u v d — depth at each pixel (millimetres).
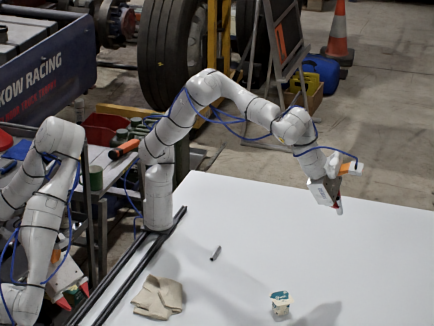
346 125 5773
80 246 3940
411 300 2567
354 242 2856
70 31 4658
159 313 2459
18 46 4566
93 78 5006
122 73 6597
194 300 2552
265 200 3106
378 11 8180
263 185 3209
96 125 5550
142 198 4330
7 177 3230
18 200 2221
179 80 5369
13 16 5021
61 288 2225
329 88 6172
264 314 2495
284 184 5003
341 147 5464
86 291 2273
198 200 3099
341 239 2872
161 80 5379
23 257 3385
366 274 2687
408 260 2763
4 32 4578
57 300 2222
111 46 5823
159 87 5426
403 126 5772
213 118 5848
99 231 3882
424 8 8291
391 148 5460
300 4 6913
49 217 2017
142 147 2724
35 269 1985
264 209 3047
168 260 2743
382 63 6879
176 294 2527
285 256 2774
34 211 2014
